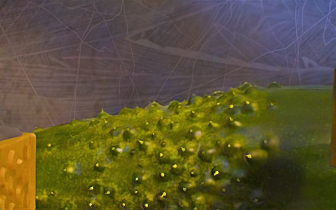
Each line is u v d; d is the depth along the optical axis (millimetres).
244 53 172
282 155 128
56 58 202
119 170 148
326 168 124
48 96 204
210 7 177
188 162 137
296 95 135
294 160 126
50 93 203
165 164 141
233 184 132
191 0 179
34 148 104
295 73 165
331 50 160
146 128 148
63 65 201
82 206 153
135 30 188
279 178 127
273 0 168
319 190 126
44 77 205
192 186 136
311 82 163
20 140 98
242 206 132
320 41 162
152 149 144
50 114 203
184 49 180
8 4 212
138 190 144
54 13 203
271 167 128
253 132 131
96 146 153
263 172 129
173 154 140
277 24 167
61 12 201
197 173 136
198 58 178
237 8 173
